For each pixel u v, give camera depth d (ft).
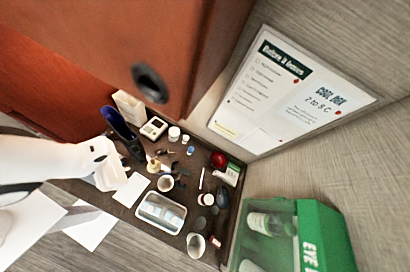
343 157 1.127
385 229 0.736
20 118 1.231
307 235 0.837
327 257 0.720
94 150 1.020
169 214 1.590
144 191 2.030
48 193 3.675
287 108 1.371
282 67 1.102
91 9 0.399
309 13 0.840
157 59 0.442
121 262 3.465
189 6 0.292
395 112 0.962
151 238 3.911
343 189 1.010
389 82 0.932
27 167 0.700
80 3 0.399
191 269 3.853
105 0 0.360
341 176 1.067
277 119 1.533
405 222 0.689
